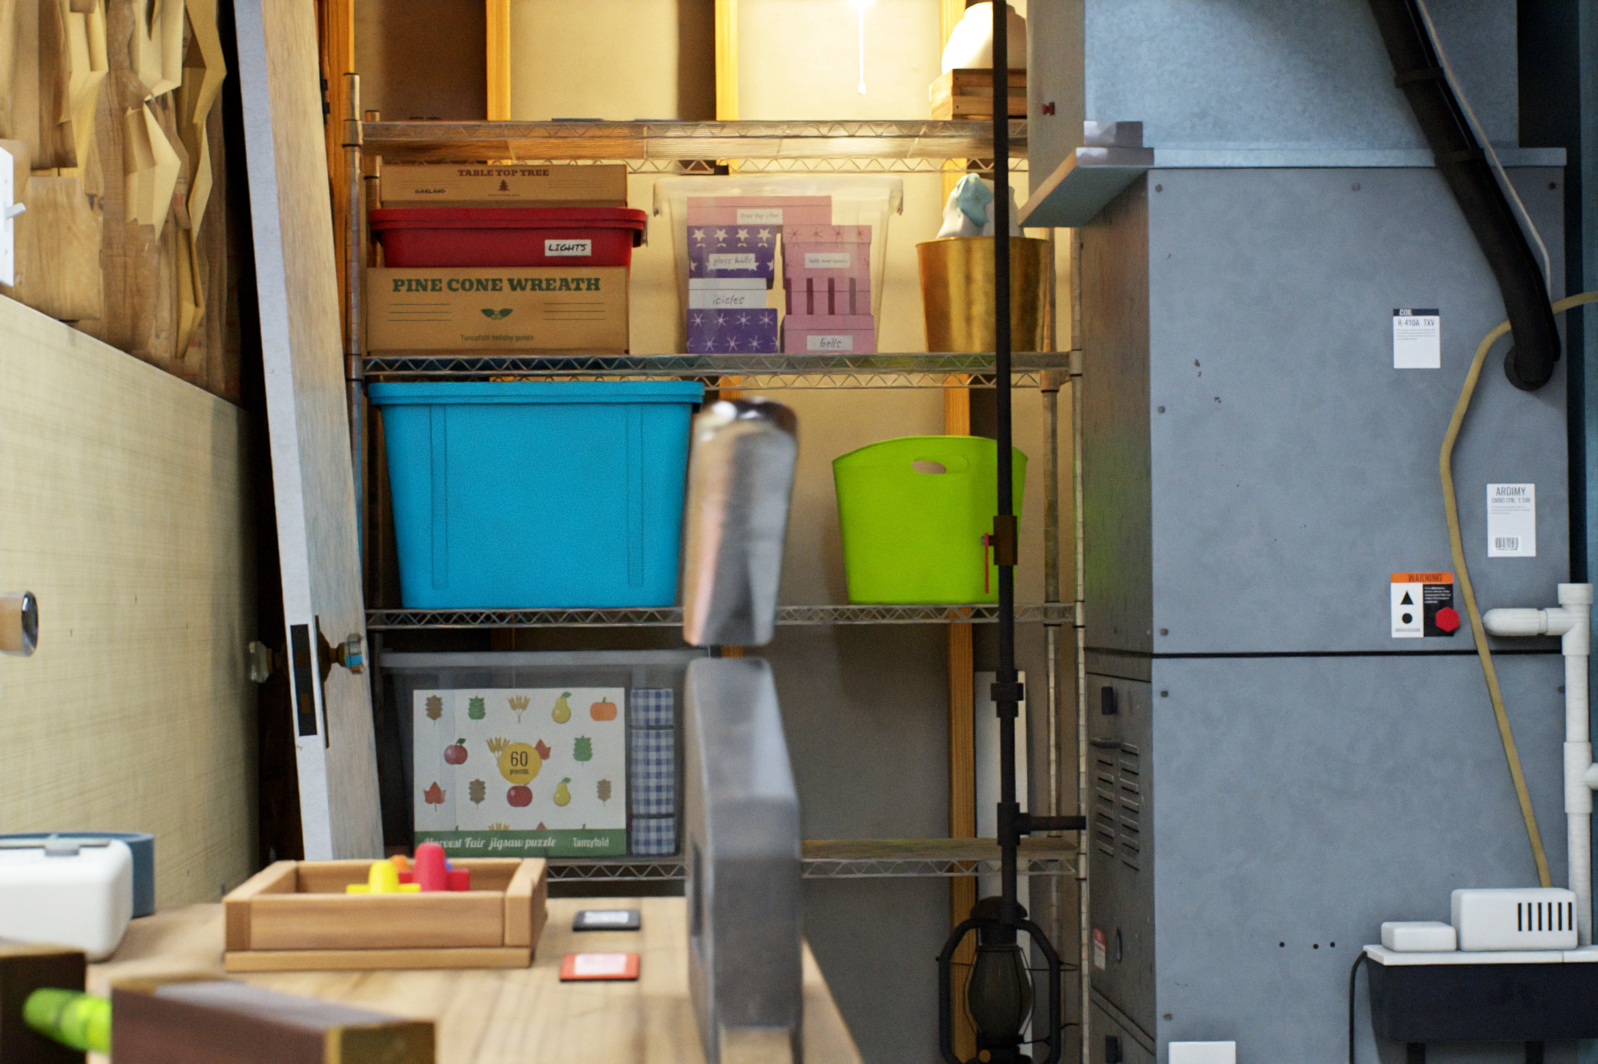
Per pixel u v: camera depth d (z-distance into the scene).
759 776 0.803
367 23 6.188
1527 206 4.218
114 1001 0.603
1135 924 4.351
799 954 0.778
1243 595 4.191
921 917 6.193
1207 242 4.199
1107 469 4.589
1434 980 4.058
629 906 1.212
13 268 3.194
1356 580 4.197
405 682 6.162
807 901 6.184
